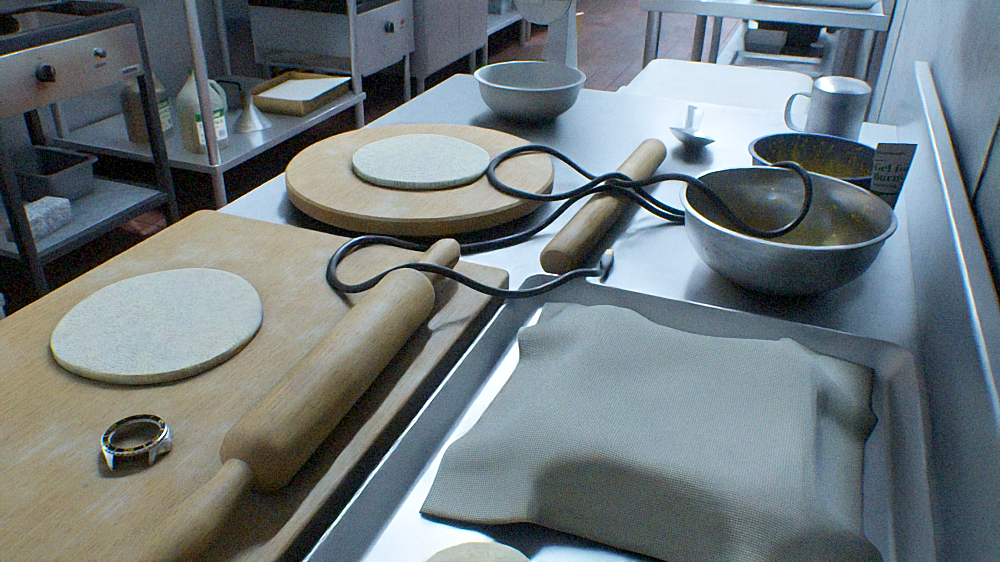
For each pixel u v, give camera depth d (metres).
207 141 2.824
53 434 0.540
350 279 0.734
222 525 0.440
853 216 0.815
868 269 0.818
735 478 0.479
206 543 0.428
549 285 0.716
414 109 1.273
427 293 0.645
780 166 0.863
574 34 1.346
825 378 0.590
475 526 0.504
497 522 0.496
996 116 0.700
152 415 0.542
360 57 3.700
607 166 1.064
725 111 1.287
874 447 0.576
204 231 0.818
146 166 3.509
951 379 0.564
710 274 0.804
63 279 2.617
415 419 0.557
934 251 0.720
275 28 3.780
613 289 0.724
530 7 1.213
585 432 0.514
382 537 0.495
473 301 0.703
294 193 0.889
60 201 2.510
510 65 1.291
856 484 0.535
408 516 0.511
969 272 0.600
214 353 0.613
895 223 0.736
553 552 0.487
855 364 0.656
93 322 0.649
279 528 0.470
